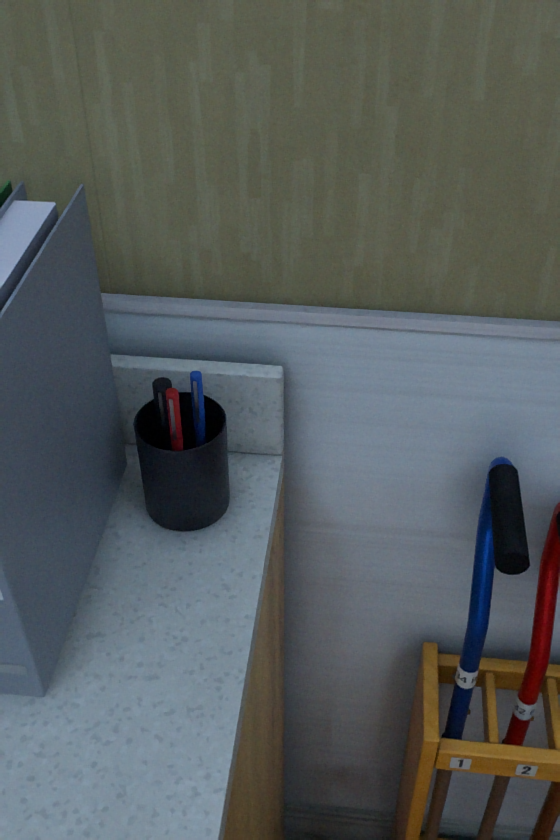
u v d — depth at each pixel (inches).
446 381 33.50
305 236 30.64
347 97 27.41
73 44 27.33
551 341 31.84
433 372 33.31
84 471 29.42
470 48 26.07
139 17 26.59
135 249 31.75
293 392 34.69
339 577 41.44
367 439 35.80
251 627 28.97
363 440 35.86
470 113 27.29
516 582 40.25
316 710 48.80
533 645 38.09
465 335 32.09
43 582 26.26
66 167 30.01
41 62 27.80
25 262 24.69
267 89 27.53
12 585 23.87
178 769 25.33
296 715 49.35
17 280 24.22
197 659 28.07
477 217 29.46
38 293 24.20
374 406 34.67
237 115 28.17
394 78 26.88
